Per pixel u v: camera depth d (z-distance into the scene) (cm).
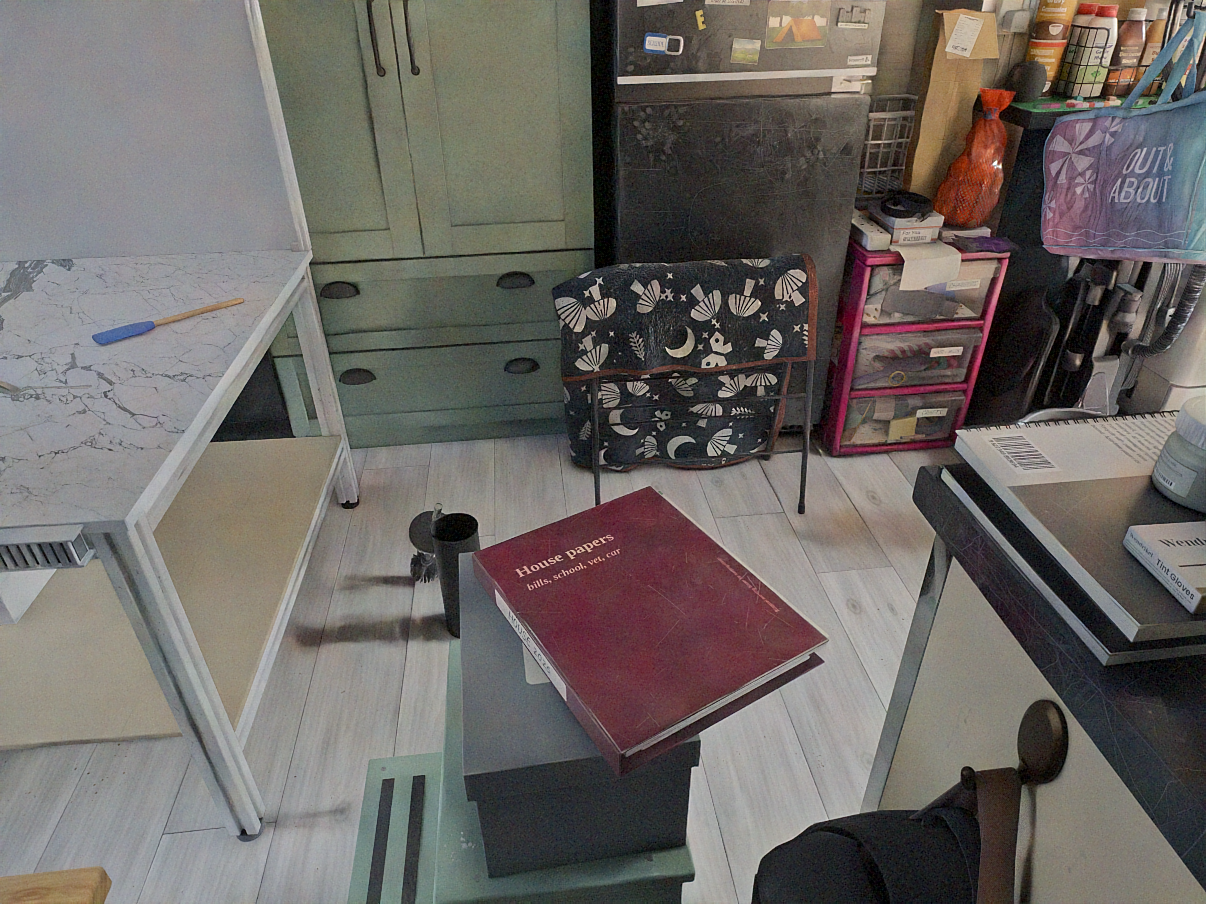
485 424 240.8
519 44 182.5
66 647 142.3
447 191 198.4
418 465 232.3
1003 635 60.2
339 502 213.5
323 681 164.8
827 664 166.0
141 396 123.2
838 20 174.8
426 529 172.3
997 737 62.0
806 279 182.4
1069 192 185.5
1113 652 47.9
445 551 160.6
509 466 230.9
